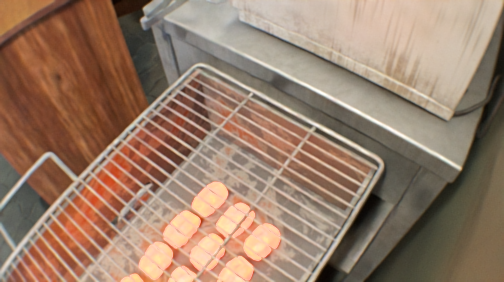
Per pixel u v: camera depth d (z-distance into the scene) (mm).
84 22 725
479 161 381
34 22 644
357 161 431
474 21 302
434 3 319
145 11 577
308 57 495
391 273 600
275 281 484
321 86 466
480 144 424
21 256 369
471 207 314
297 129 463
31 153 861
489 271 179
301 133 464
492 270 175
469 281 205
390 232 599
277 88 511
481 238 233
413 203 503
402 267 524
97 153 1018
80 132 927
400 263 569
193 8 567
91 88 856
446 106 398
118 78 888
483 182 315
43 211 1203
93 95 874
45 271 416
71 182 1028
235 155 597
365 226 939
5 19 628
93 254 497
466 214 319
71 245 444
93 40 770
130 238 524
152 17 539
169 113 502
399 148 438
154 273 474
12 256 362
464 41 325
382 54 407
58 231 411
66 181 1012
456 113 421
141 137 474
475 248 234
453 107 390
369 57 423
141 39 1678
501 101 332
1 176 1287
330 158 463
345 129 496
